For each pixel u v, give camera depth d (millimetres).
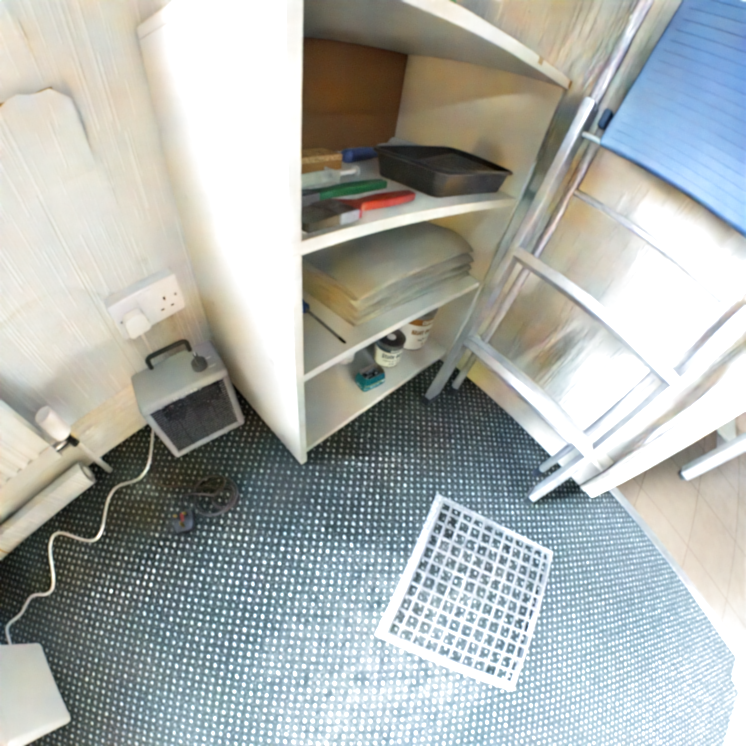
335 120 443
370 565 640
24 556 565
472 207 407
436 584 607
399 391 856
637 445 566
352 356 802
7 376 410
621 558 658
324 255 526
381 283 501
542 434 786
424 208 357
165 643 531
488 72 315
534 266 434
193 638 543
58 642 491
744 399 310
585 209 396
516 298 642
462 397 864
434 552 639
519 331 689
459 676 535
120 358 588
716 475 819
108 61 194
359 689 521
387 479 733
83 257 387
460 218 585
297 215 249
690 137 176
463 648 563
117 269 448
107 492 667
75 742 395
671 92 161
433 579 631
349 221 308
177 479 699
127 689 474
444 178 350
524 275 525
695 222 261
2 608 497
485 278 651
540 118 322
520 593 619
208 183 302
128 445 730
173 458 722
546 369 686
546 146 369
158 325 602
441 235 575
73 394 553
